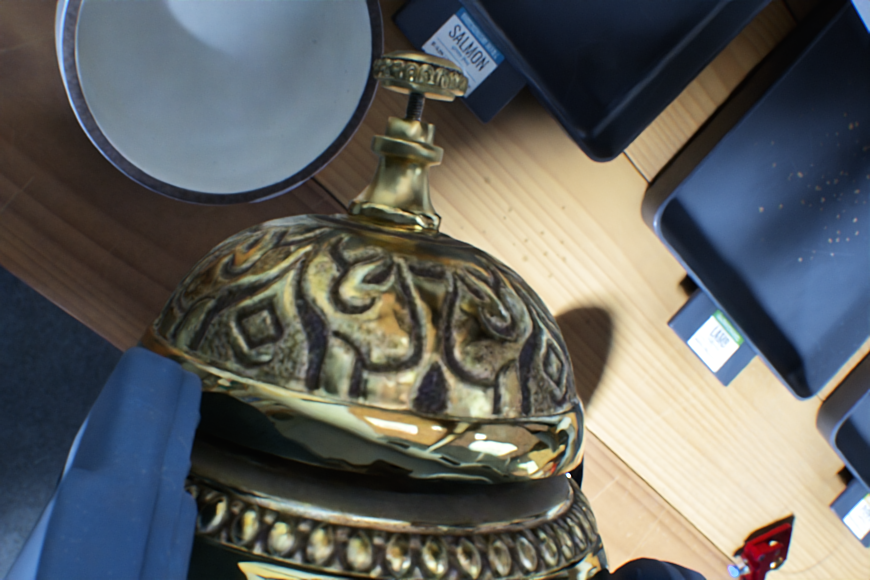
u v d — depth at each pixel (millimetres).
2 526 1451
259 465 151
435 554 144
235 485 147
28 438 1411
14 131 429
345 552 141
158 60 427
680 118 552
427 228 173
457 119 504
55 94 429
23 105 426
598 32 508
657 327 606
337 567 140
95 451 126
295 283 153
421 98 175
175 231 474
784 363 654
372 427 144
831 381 685
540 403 159
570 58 508
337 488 149
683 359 625
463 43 460
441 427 146
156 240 472
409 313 151
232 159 434
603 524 658
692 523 707
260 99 447
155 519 118
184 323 159
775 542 712
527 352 160
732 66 551
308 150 417
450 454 146
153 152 419
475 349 152
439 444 145
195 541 143
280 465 153
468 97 472
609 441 629
